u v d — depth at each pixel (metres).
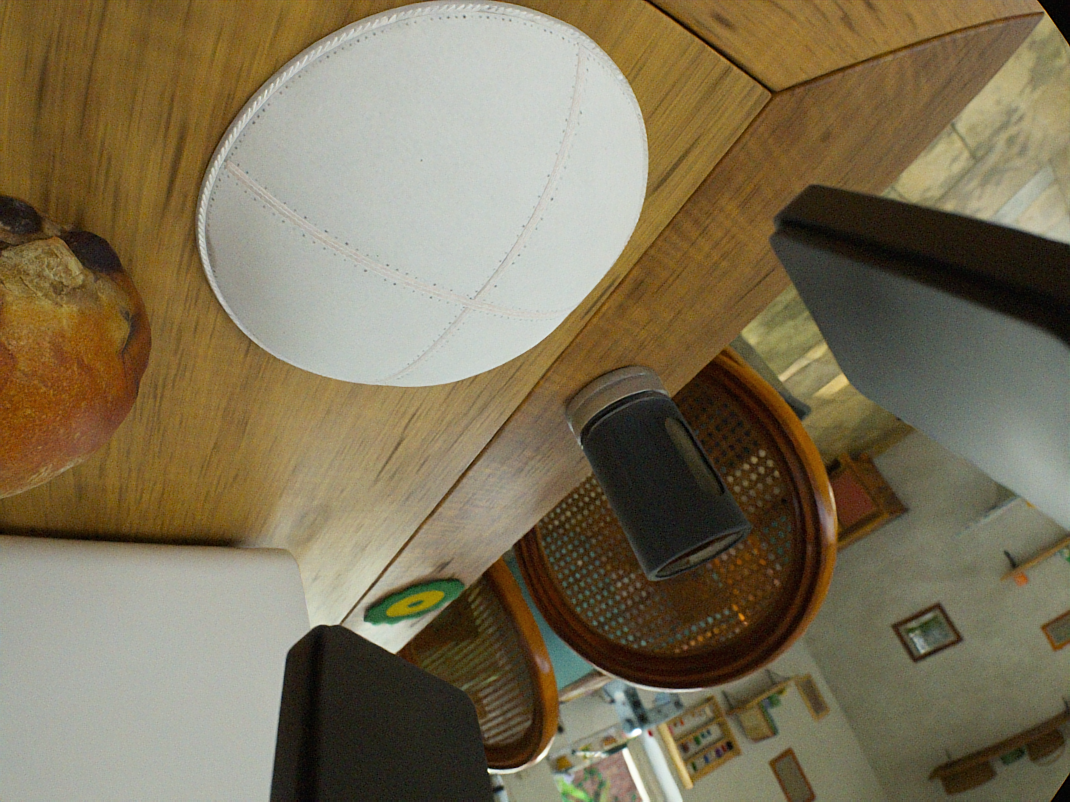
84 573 0.240
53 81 0.122
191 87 0.138
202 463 0.264
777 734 3.601
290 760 0.060
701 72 0.188
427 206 0.158
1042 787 3.075
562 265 0.195
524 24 0.151
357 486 0.334
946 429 0.060
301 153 0.148
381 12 0.138
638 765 3.360
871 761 4.134
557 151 0.166
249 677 0.265
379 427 0.293
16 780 0.174
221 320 0.202
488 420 0.326
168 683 0.238
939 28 0.201
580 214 0.183
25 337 0.127
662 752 3.326
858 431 3.717
